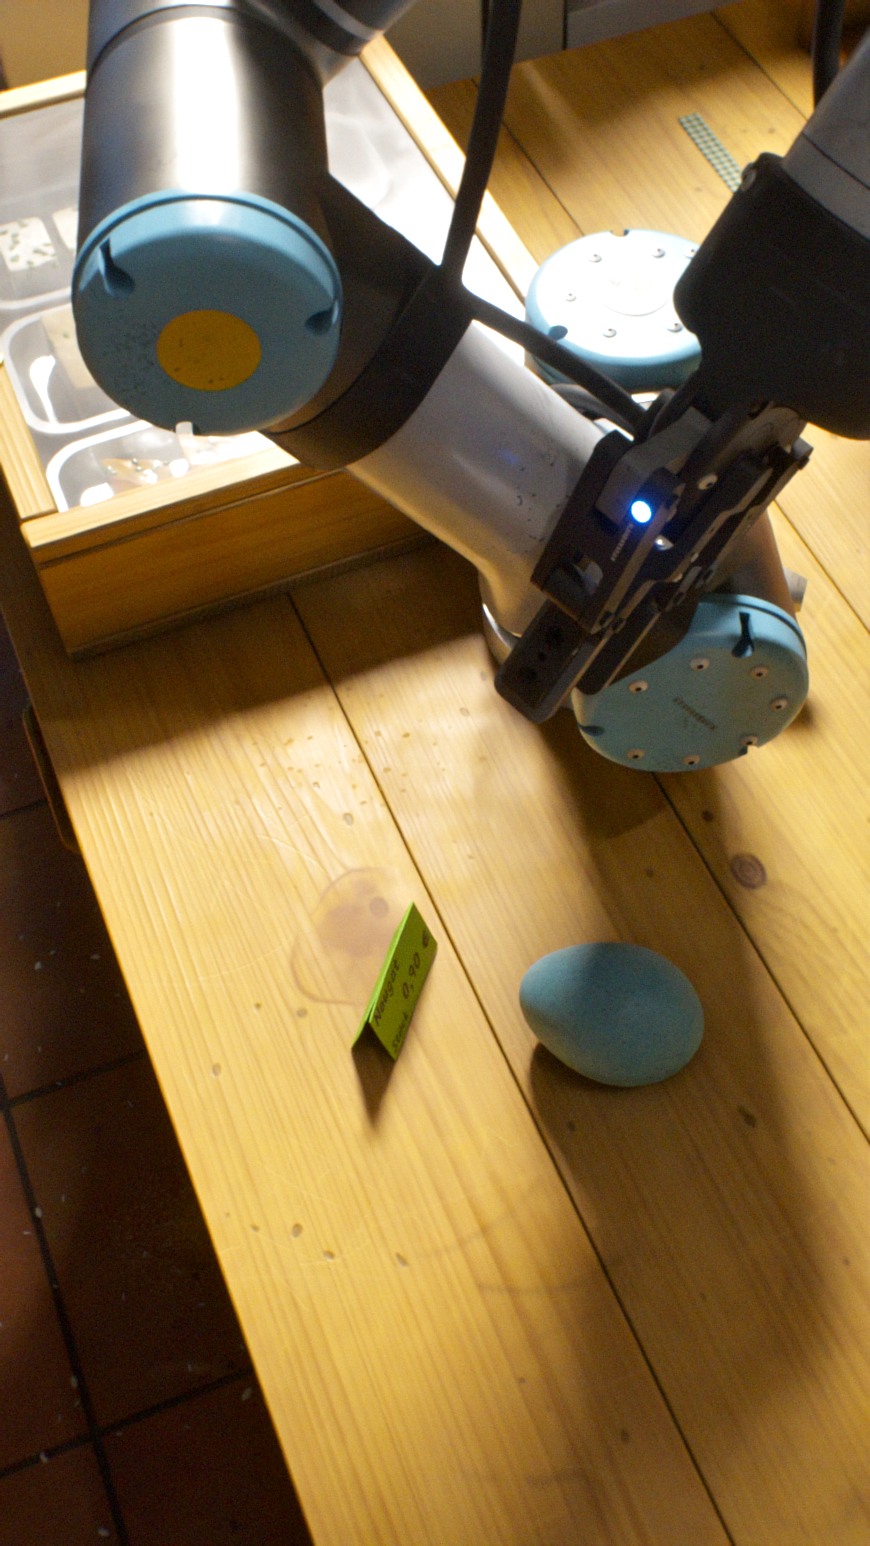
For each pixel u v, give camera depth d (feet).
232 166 1.406
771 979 2.317
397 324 1.540
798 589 2.491
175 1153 5.031
